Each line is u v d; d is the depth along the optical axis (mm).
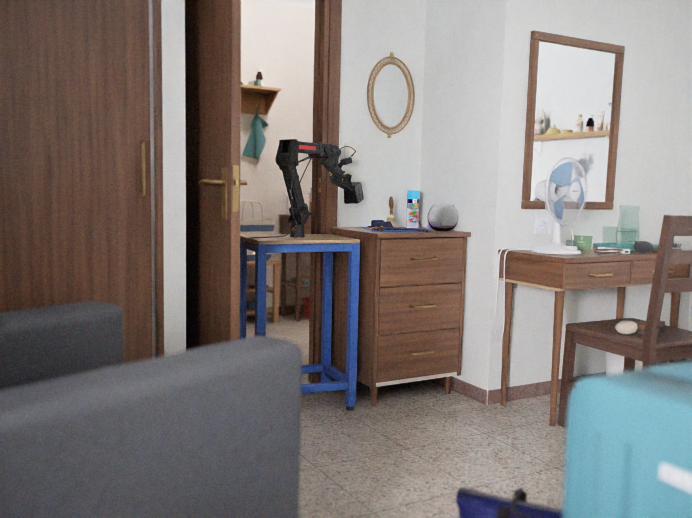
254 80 4996
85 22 2313
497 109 3202
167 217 2472
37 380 1763
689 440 1016
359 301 3287
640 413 1086
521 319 3390
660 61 3682
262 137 5169
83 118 2342
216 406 1351
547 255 3008
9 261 2278
